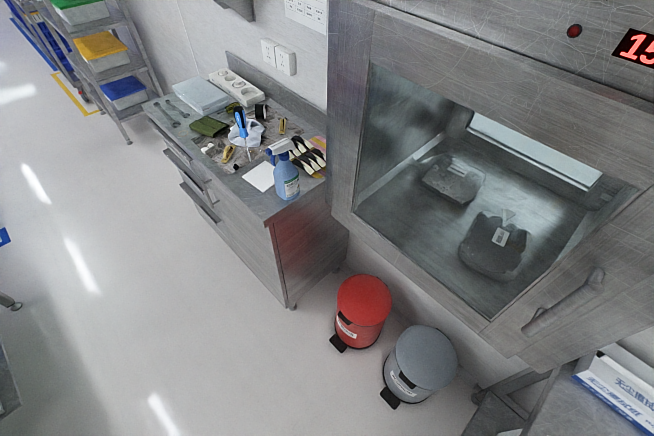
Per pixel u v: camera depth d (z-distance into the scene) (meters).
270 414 1.443
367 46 0.587
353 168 0.827
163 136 1.348
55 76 3.224
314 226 1.309
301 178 1.138
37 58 3.450
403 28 0.516
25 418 1.406
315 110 1.257
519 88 0.440
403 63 0.551
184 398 1.472
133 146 2.581
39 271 1.856
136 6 2.124
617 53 0.374
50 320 1.680
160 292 1.797
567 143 0.434
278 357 1.597
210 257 1.949
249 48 1.404
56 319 1.684
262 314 1.734
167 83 2.543
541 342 0.721
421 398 1.379
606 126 0.392
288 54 1.176
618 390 0.759
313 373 1.555
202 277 1.863
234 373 1.545
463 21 0.477
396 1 0.536
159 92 2.527
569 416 0.783
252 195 1.079
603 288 0.459
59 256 1.923
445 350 1.275
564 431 0.763
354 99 0.686
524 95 0.440
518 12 0.422
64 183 2.302
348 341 1.578
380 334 1.684
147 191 2.276
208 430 1.398
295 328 1.691
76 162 2.443
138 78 2.831
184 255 1.953
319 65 1.136
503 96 0.461
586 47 0.392
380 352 1.627
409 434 1.410
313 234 1.345
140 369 1.544
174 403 1.459
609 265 0.482
